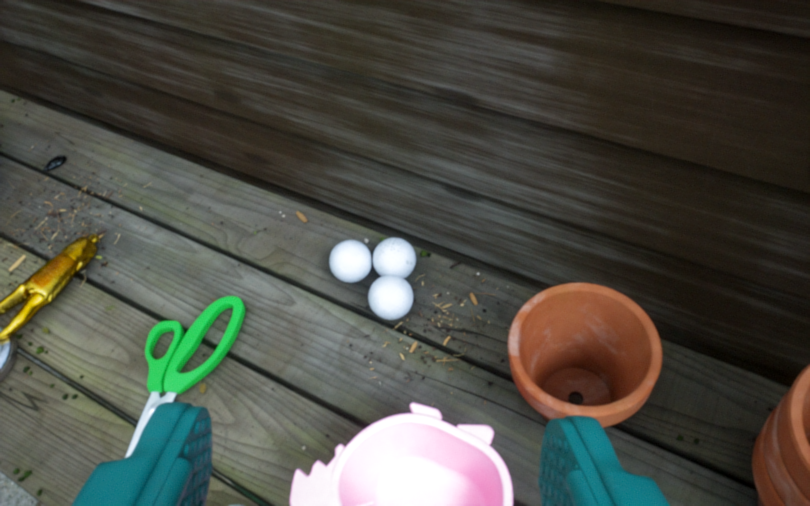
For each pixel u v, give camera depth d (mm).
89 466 583
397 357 606
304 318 647
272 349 631
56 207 798
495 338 604
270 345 634
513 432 548
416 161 659
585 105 495
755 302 571
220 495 550
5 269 746
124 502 114
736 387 545
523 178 598
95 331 674
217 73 735
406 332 629
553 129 542
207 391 613
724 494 496
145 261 723
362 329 630
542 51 483
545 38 474
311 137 724
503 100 533
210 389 613
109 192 801
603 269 643
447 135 611
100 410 616
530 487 519
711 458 513
